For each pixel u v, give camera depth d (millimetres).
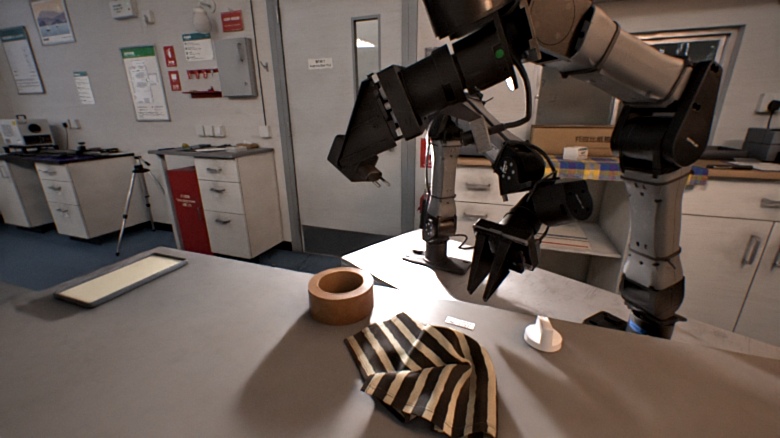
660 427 344
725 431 339
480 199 1612
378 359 434
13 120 3153
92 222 2957
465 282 803
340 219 2607
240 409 368
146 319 531
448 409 351
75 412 366
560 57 346
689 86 390
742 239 1298
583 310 687
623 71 363
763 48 1516
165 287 628
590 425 346
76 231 2968
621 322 631
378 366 424
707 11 1544
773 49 1506
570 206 485
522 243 497
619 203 1603
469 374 388
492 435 333
